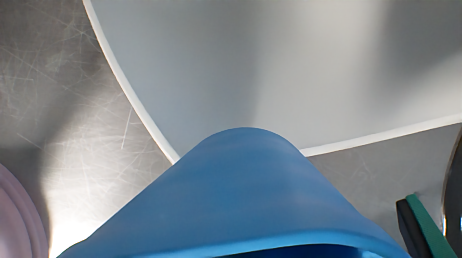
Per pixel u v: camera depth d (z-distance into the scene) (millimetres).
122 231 52
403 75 175
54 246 277
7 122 268
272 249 141
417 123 168
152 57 186
